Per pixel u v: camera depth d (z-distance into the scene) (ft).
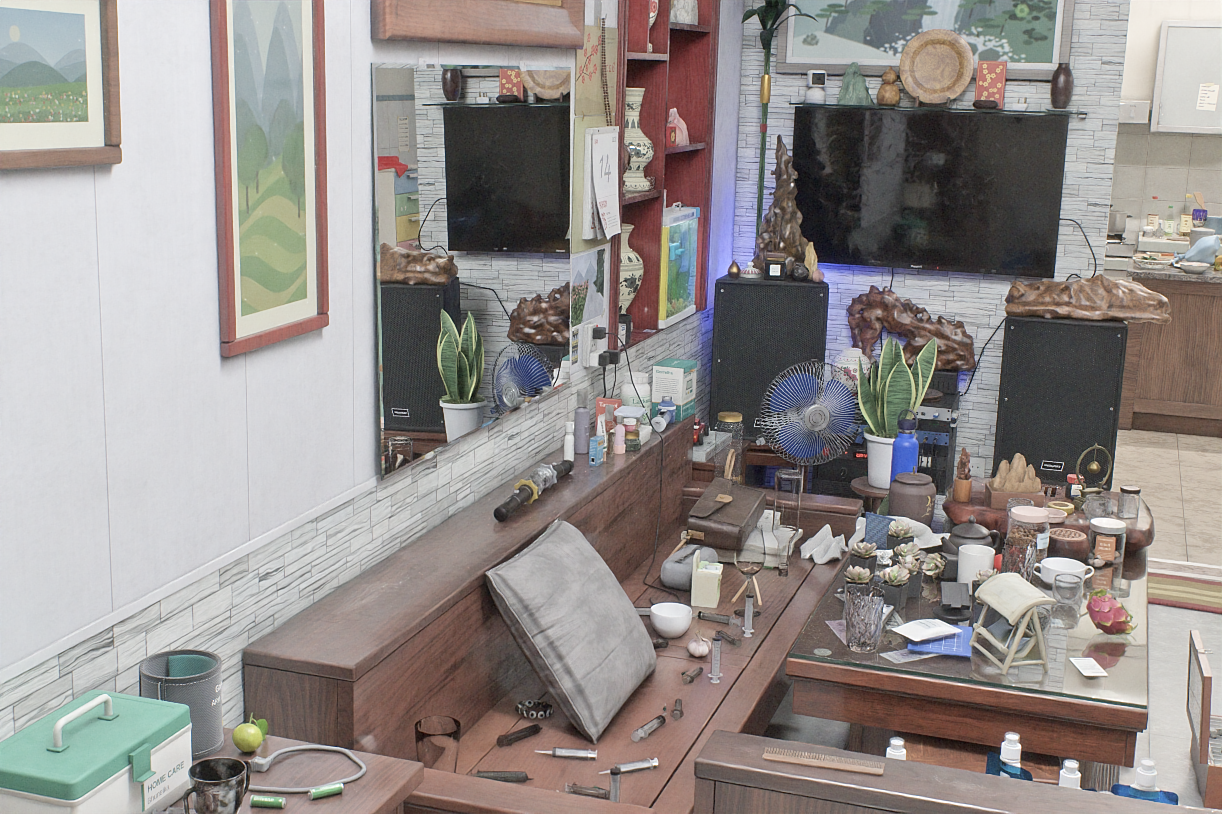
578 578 11.114
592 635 10.864
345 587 10.350
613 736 10.810
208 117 8.408
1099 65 18.020
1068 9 17.904
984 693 10.502
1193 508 21.787
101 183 7.595
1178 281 25.741
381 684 9.406
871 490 16.379
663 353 17.240
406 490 11.224
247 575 9.236
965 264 18.649
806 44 18.975
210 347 8.637
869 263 19.011
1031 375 17.677
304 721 9.210
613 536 13.610
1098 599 11.340
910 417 16.377
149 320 8.073
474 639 10.759
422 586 10.412
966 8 18.311
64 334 7.438
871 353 19.241
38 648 7.481
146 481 8.185
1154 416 26.401
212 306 8.617
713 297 19.135
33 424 7.288
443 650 10.260
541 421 13.749
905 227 18.788
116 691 8.104
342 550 10.364
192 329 8.454
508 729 10.874
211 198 8.508
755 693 11.620
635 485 14.100
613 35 14.575
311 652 9.212
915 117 18.501
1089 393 17.377
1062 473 17.634
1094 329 17.229
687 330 18.106
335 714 9.131
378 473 10.780
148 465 8.188
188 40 8.168
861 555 12.530
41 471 7.375
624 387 14.787
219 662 7.901
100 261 7.644
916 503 13.880
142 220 7.935
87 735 7.066
